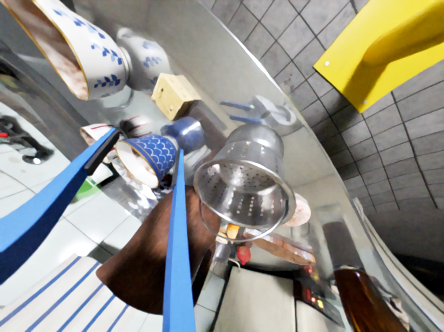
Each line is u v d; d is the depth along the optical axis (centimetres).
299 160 11.7
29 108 32.9
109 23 10.5
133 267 10.2
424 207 67.0
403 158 57.8
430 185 59.3
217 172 17.5
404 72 41.2
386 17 36.7
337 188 11.5
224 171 17.3
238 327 31.1
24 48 30.7
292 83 64.5
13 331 15.5
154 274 10.2
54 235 26.6
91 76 9.3
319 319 26.7
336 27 43.0
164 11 8.3
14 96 32.1
